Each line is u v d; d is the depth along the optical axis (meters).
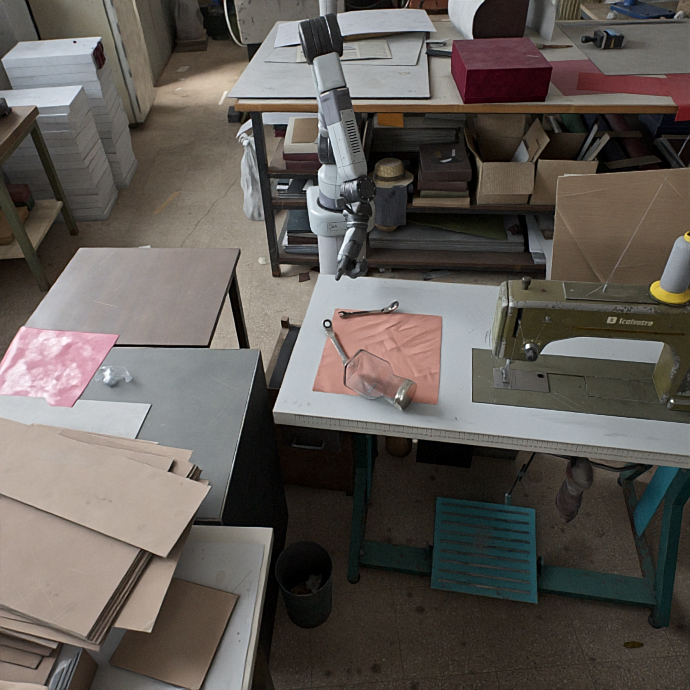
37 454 1.087
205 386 1.352
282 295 2.871
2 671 0.898
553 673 1.569
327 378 1.358
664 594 1.601
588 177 1.289
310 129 2.616
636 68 2.497
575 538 1.859
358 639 1.649
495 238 2.840
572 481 1.333
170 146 4.266
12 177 3.267
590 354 1.393
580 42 2.810
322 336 1.472
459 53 2.323
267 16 4.446
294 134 2.579
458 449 2.011
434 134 2.797
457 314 1.521
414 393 1.285
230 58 5.859
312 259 2.893
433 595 1.736
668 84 2.338
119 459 1.073
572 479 1.340
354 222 1.543
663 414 1.247
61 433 1.134
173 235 3.329
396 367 1.378
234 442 1.226
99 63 3.358
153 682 0.884
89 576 0.915
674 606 1.691
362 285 1.629
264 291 2.900
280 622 1.691
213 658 0.904
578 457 1.341
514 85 2.208
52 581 0.910
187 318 1.543
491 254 2.869
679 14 3.186
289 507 1.975
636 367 1.355
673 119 2.998
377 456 2.123
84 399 1.333
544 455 2.104
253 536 1.062
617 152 2.769
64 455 1.083
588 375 1.341
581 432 1.218
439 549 1.732
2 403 1.328
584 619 1.671
